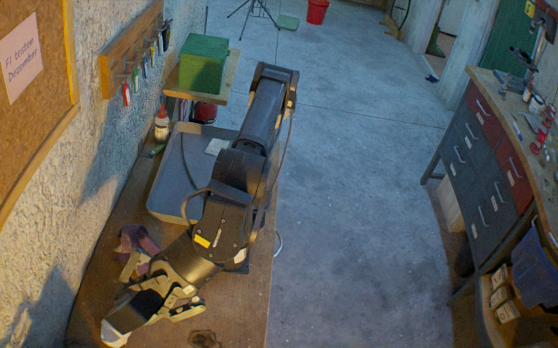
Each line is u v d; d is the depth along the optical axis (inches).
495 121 62.13
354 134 107.44
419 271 66.77
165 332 21.99
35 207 17.41
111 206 31.38
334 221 78.26
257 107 23.55
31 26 14.40
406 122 116.93
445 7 197.93
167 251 18.15
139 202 32.63
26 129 15.28
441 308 56.54
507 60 112.98
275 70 27.77
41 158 16.69
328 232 75.38
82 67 21.79
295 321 56.09
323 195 84.86
